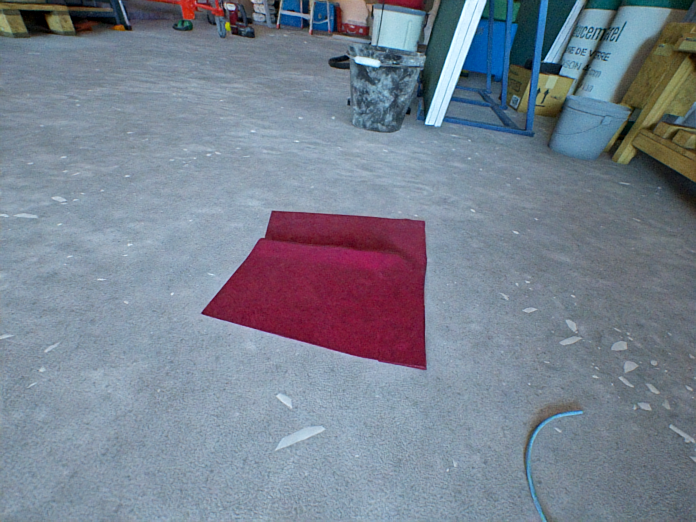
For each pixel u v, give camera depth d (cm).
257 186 73.4
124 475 28.1
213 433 31.6
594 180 106.3
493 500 30.1
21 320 38.8
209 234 56.9
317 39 392.2
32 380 33.4
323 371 38.5
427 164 98.5
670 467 34.7
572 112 118.7
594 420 37.9
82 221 55.3
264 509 27.5
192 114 107.9
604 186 102.9
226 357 38.3
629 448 35.7
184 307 43.4
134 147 81.6
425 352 41.8
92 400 32.6
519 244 67.7
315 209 68.5
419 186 84.7
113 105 105.0
